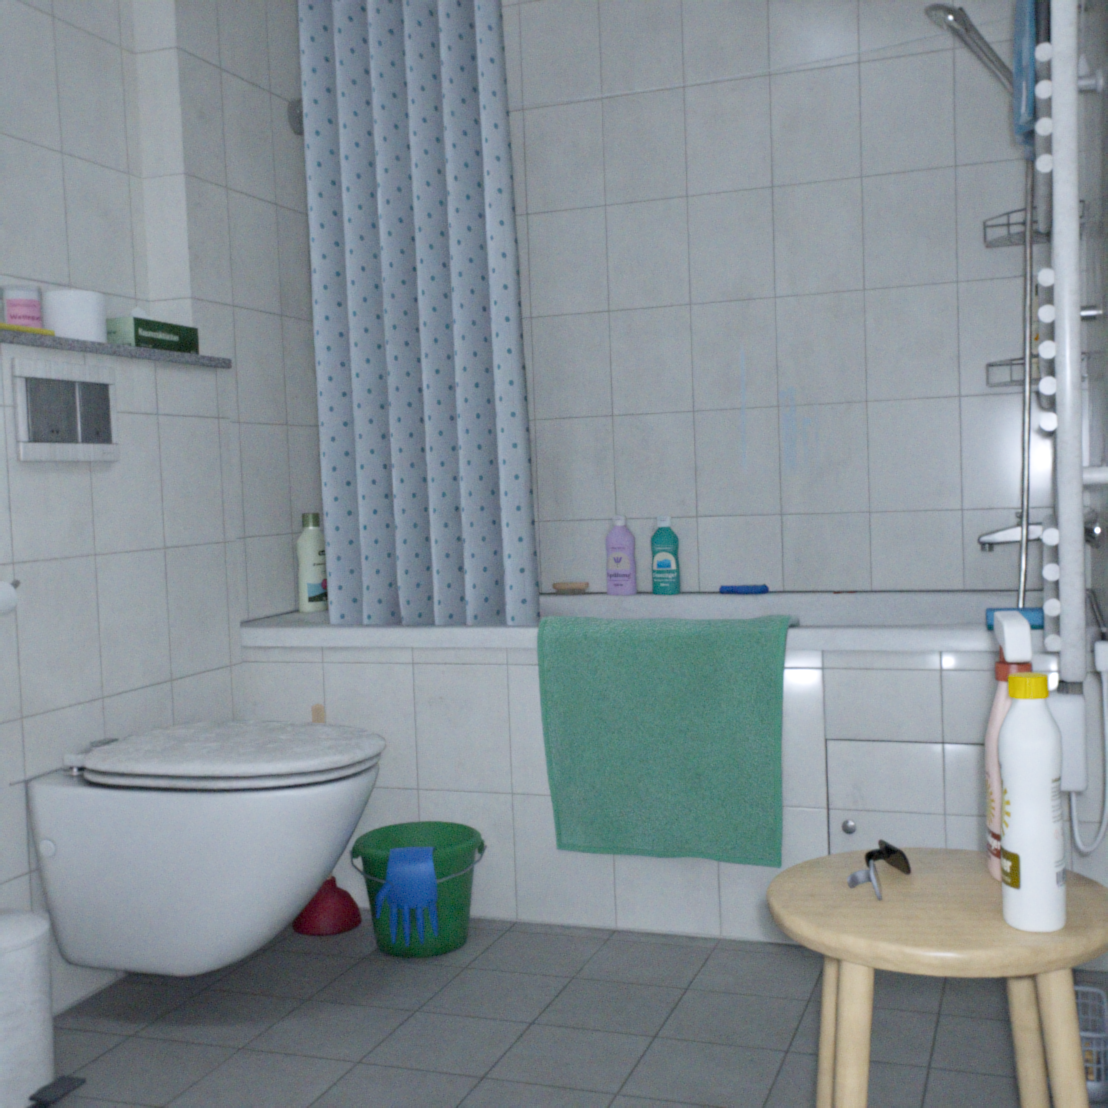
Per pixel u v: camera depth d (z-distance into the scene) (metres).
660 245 3.237
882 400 3.085
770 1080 1.927
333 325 2.833
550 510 3.371
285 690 2.796
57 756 2.288
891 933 1.185
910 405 3.065
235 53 2.984
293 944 2.574
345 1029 2.163
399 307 2.778
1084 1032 1.986
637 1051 2.038
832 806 2.429
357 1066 2.024
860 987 1.212
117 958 2.200
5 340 2.176
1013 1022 1.379
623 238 3.267
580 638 2.540
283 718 2.801
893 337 3.069
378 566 2.832
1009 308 2.983
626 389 3.286
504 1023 2.161
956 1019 2.117
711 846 2.473
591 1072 1.973
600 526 3.329
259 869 2.095
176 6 2.785
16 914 1.969
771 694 2.420
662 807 2.504
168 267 2.821
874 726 2.396
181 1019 2.233
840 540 3.135
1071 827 2.296
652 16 3.212
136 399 2.503
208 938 2.135
